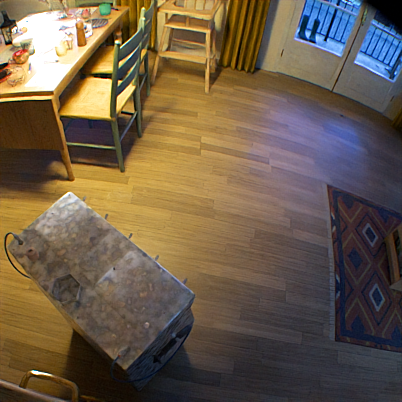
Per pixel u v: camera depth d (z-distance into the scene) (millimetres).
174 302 730
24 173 1902
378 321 1591
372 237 1797
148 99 2188
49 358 1497
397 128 2290
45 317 1568
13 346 1510
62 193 1839
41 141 1436
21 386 467
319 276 1684
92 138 2014
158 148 1982
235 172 1925
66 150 1621
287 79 2439
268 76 2428
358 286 1665
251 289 1645
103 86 1595
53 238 782
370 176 2013
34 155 1961
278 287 1653
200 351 1528
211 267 1683
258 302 1621
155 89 2245
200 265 1686
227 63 2354
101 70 1669
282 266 1698
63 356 1503
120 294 733
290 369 1500
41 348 1512
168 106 2158
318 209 1853
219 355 1523
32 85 1168
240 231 1767
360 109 2380
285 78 2443
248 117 2148
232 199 1846
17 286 1623
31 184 1867
